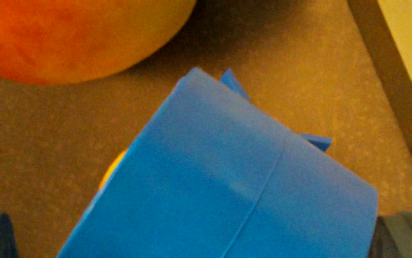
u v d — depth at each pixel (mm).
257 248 93
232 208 93
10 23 228
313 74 272
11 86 316
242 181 96
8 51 235
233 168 96
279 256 93
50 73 244
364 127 269
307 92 274
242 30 278
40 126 315
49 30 230
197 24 284
